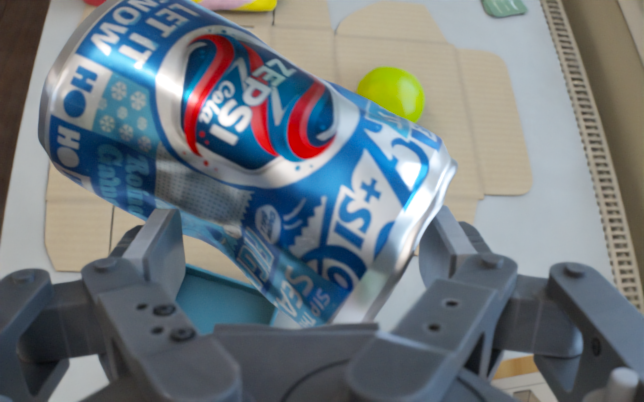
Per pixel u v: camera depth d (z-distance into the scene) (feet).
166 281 0.491
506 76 2.082
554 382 0.385
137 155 0.509
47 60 1.833
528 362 1.407
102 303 0.332
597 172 2.300
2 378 0.318
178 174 0.518
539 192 1.914
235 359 0.312
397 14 2.118
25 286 0.380
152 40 0.490
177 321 0.312
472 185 1.871
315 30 2.027
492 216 1.849
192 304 1.576
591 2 2.523
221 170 0.484
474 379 0.293
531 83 2.103
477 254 0.431
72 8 1.933
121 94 0.485
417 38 2.085
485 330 0.338
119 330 0.302
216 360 0.265
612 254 2.093
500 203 1.873
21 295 0.367
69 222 1.620
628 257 2.103
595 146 2.289
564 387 0.371
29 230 1.600
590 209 1.922
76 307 0.392
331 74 1.960
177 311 0.323
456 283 0.353
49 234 1.596
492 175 1.899
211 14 0.546
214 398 0.238
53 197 1.642
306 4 2.070
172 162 0.498
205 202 0.537
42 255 1.578
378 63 2.009
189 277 1.605
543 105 2.070
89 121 0.496
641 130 2.212
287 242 0.485
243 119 0.474
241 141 0.473
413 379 0.250
